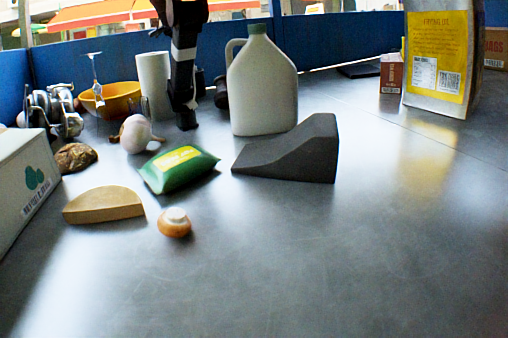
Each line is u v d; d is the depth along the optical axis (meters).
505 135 0.211
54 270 0.149
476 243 0.090
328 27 1.148
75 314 0.099
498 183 0.138
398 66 0.607
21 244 0.170
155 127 0.639
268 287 0.155
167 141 0.544
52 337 0.064
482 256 0.072
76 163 0.403
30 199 0.245
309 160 0.320
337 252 0.180
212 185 0.358
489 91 0.405
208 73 1.035
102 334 0.085
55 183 0.333
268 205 0.292
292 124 0.522
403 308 0.076
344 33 1.177
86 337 0.077
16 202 0.210
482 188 0.152
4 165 0.215
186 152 0.410
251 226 0.255
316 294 0.132
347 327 0.082
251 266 0.188
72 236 0.219
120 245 0.220
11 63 0.705
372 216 0.217
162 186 0.330
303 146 0.322
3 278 0.103
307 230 0.229
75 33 12.074
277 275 0.169
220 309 0.132
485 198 0.134
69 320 0.089
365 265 0.147
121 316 0.113
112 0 8.732
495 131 0.241
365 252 0.165
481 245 0.084
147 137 0.473
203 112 0.736
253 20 1.054
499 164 0.166
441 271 0.089
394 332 0.059
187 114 0.599
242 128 0.528
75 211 0.246
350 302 0.109
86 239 0.220
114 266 0.182
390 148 0.358
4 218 0.171
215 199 0.321
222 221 0.270
